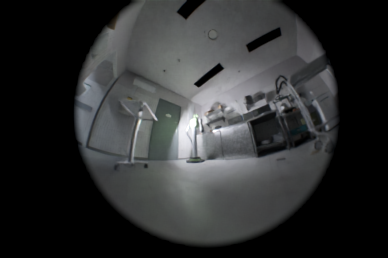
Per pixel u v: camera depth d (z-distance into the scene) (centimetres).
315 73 36.4
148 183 41.0
